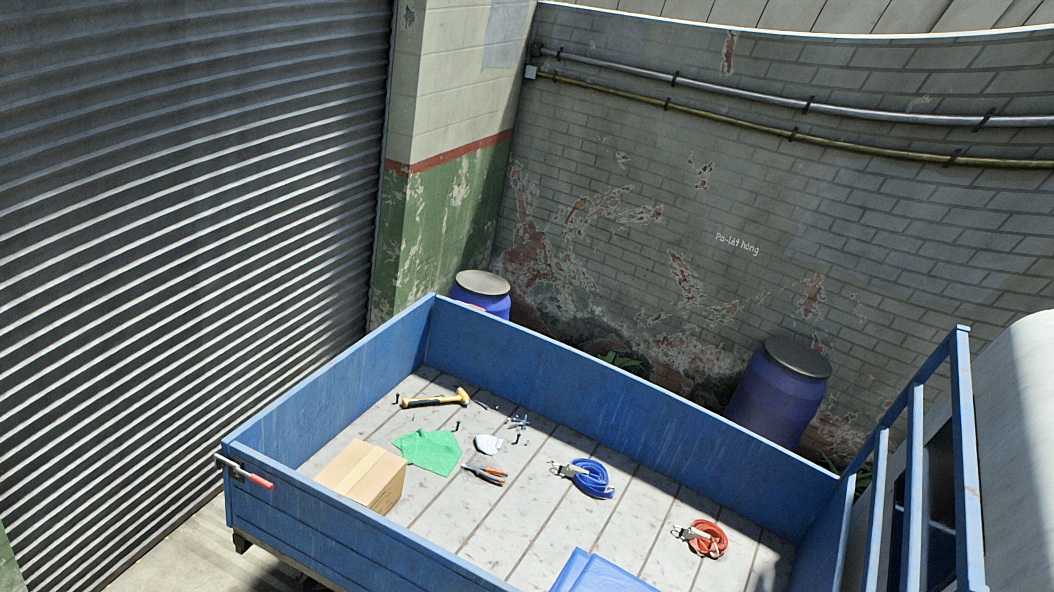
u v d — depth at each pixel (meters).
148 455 3.119
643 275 4.073
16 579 2.502
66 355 2.439
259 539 2.495
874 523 1.723
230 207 2.694
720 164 3.365
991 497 1.336
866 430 3.682
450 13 2.820
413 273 3.866
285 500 2.262
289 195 2.952
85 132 1.983
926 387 3.346
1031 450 1.298
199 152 2.413
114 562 3.297
